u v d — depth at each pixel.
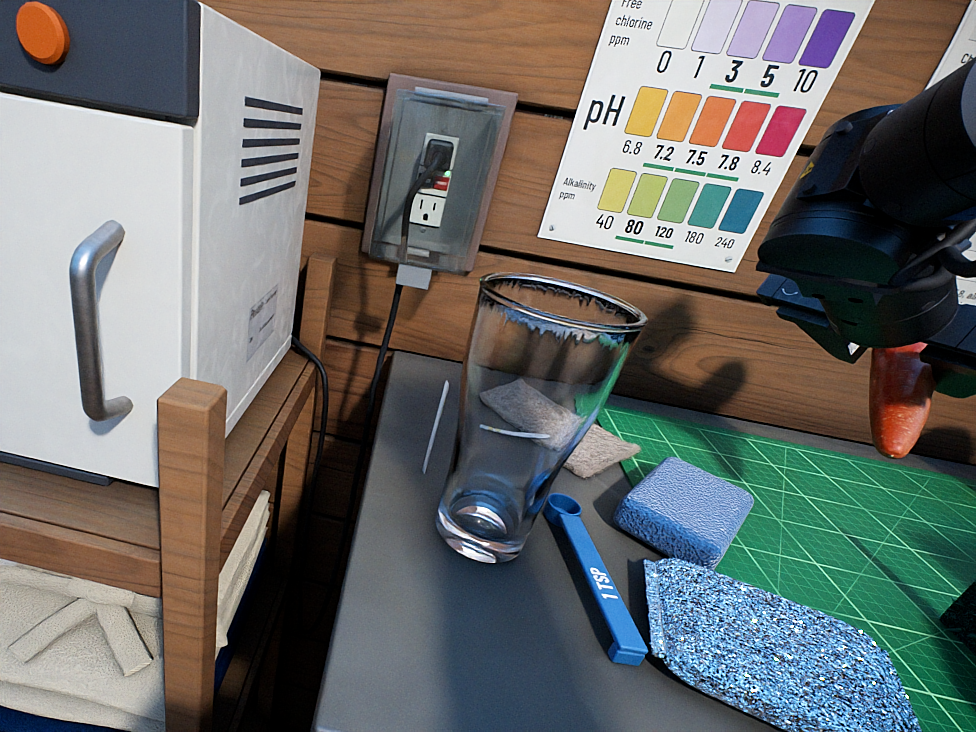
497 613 0.301
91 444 0.349
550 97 0.509
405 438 0.458
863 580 0.373
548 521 0.384
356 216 0.588
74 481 0.375
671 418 0.573
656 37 0.474
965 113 0.187
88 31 0.240
